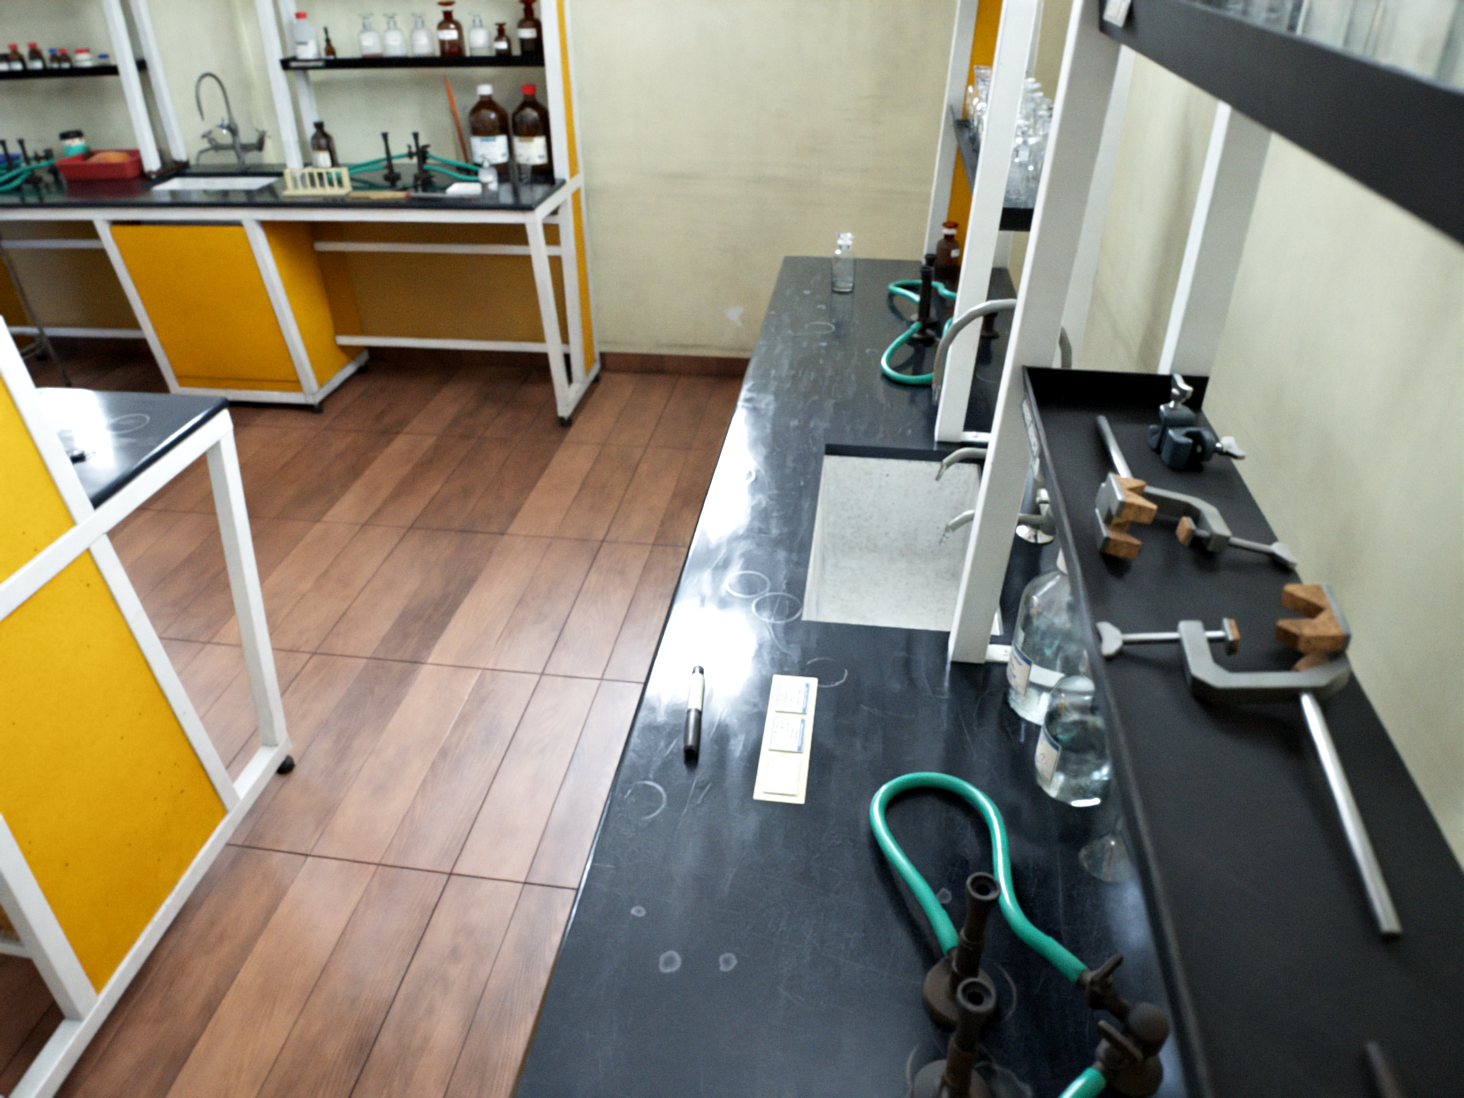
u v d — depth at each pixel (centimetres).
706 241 356.1
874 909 86.9
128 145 364.1
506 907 182.2
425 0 322.6
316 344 356.0
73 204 313.6
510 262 342.0
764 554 134.5
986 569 107.5
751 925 85.7
